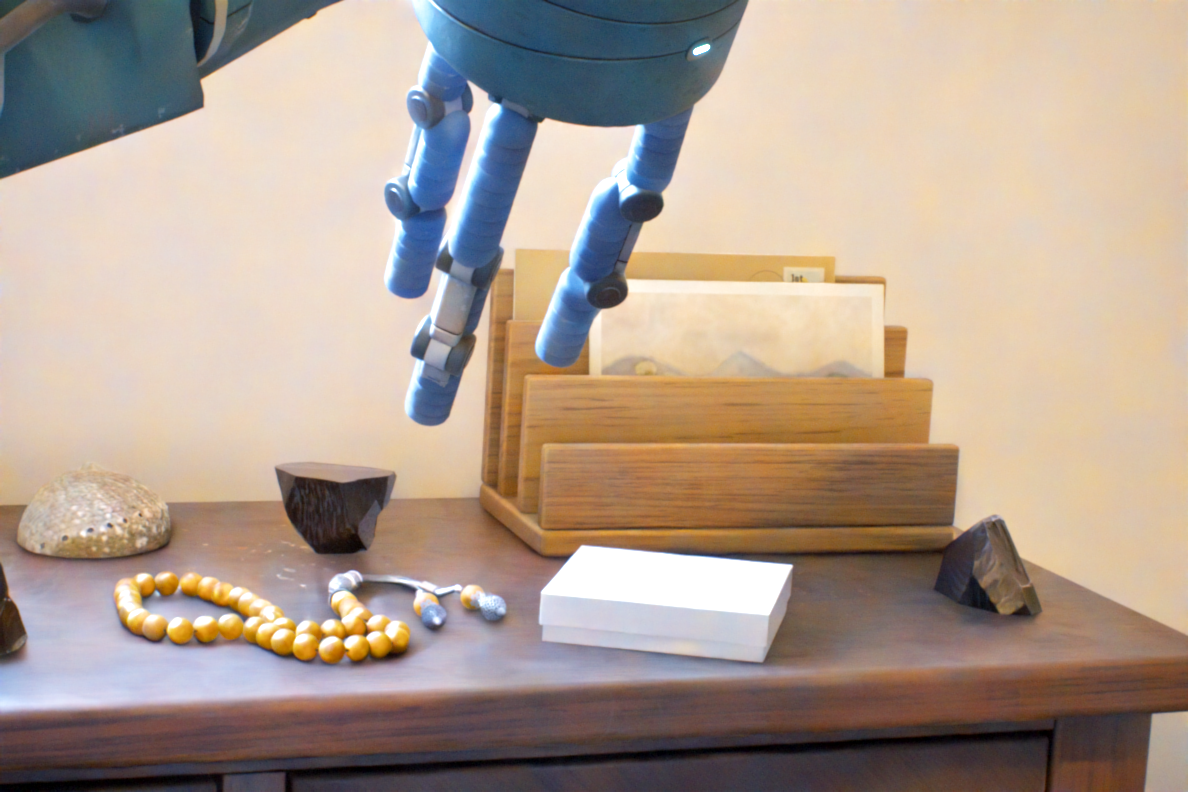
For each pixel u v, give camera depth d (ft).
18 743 3.079
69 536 3.797
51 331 4.233
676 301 4.222
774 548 4.086
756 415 4.170
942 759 3.609
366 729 3.223
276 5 2.140
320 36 4.303
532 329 4.157
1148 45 4.823
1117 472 4.949
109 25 1.969
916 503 4.152
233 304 4.327
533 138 2.708
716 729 3.386
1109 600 3.921
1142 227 4.881
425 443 4.478
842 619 3.718
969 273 4.775
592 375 4.098
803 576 3.961
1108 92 4.811
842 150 4.650
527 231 4.478
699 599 3.512
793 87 4.599
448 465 4.498
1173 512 5.006
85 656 3.309
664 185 2.949
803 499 4.094
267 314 4.349
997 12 4.709
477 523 4.187
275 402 4.378
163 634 3.392
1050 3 4.741
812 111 4.619
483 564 3.917
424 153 3.004
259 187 4.310
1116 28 4.795
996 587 3.807
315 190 4.342
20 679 3.193
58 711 3.095
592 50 2.591
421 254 3.103
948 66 4.693
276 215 4.327
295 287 4.357
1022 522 4.897
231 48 2.129
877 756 3.573
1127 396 4.930
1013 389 4.845
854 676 3.447
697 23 2.606
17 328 4.214
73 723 3.098
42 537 3.809
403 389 4.449
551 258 4.245
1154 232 4.892
